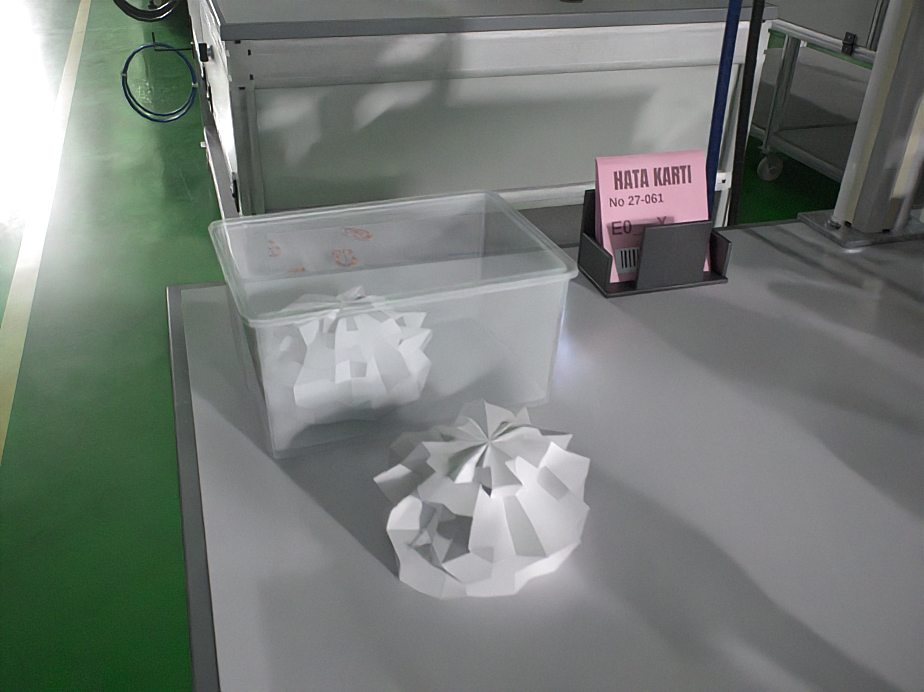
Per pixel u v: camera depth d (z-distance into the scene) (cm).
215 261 268.1
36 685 138.5
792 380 52.2
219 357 52.6
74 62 464.7
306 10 152.6
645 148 177.7
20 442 190.3
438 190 168.8
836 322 58.4
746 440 47.0
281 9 152.8
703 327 57.3
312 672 33.7
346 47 149.5
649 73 169.7
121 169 332.6
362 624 35.7
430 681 33.5
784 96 322.6
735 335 56.5
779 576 38.6
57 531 167.5
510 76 161.7
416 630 35.5
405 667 34.0
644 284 60.6
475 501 36.7
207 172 332.5
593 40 161.9
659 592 37.6
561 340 55.4
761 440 47.0
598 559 39.2
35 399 204.0
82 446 189.7
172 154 348.3
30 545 164.2
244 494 42.2
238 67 145.4
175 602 153.4
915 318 59.1
